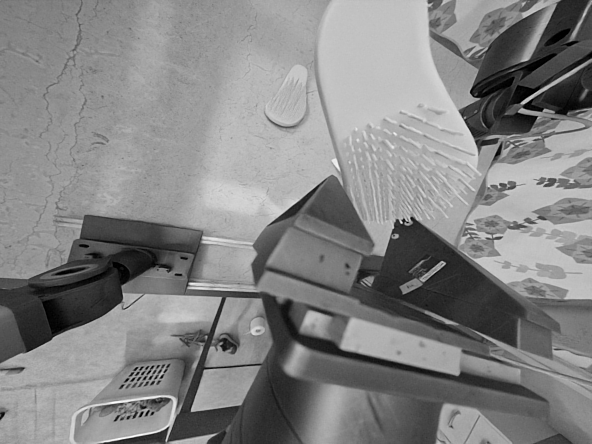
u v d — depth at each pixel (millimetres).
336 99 66
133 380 1023
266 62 292
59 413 1034
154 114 268
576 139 363
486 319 62
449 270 82
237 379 1308
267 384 54
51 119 240
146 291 291
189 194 302
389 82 58
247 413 53
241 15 271
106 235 261
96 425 915
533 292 356
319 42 53
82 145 253
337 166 345
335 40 52
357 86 61
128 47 245
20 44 220
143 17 243
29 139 238
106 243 255
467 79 401
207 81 277
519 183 424
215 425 392
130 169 273
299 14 291
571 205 344
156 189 288
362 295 52
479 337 1062
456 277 78
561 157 365
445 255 87
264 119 309
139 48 249
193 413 406
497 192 465
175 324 1106
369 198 112
